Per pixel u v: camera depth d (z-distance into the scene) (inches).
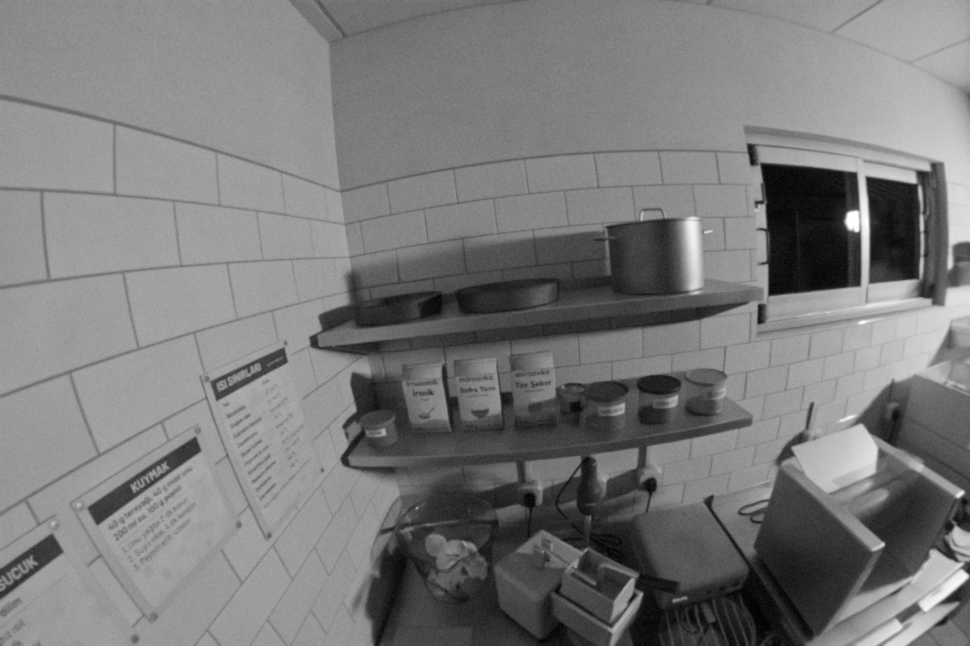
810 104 27.71
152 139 12.78
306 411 27.35
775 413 37.35
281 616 18.00
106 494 9.28
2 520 4.51
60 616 5.13
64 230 8.51
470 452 30.08
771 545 27.16
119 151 10.84
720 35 27.74
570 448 28.64
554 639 27.65
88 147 9.05
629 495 42.06
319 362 30.53
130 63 10.16
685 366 37.49
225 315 19.21
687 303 24.90
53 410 7.75
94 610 6.65
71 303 9.02
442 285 38.47
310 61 29.33
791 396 36.56
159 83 12.44
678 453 40.01
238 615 14.53
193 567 12.71
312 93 30.35
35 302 7.31
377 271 38.86
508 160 34.76
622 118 32.30
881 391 34.22
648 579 19.93
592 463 34.90
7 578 3.81
